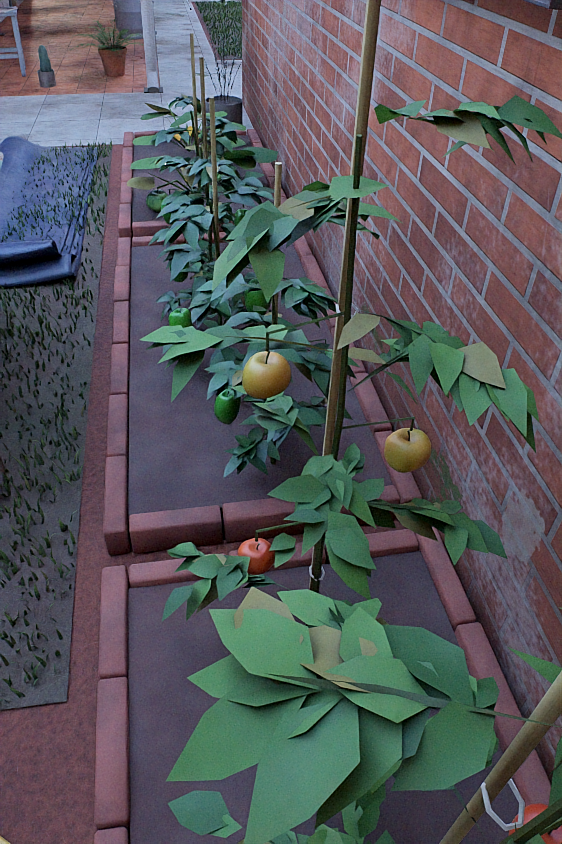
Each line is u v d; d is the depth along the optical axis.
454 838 0.469
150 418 1.713
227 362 1.387
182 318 1.682
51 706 1.179
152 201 2.662
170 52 5.539
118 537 1.405
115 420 1.673
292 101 2.705
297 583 1.336
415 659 0.319
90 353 2.032
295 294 1.185
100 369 1.979
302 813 0.265
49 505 1.547
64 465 1.646
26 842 1.003
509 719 1.104
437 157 1.330
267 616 0.334
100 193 3.028
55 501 1.557
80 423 1.778
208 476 1.559
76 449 1.698
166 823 0.979
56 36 6.007
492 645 1.280
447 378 0.614
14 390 1.877
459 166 1.234
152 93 4.454
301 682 0.302
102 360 2.015
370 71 0.578
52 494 1.574
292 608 0.556
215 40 5.923
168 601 0.879
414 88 1.411
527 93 0.977
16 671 1.222
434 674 0.308
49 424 1.769
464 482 1.350
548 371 1.000
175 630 1.242
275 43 2.958
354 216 0.626
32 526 1.495
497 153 1.087
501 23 1.026
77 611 1.336
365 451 1.648
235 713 0.309
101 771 1.016
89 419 1.800
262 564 0.951
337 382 0.820
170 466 1.579
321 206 0.588
